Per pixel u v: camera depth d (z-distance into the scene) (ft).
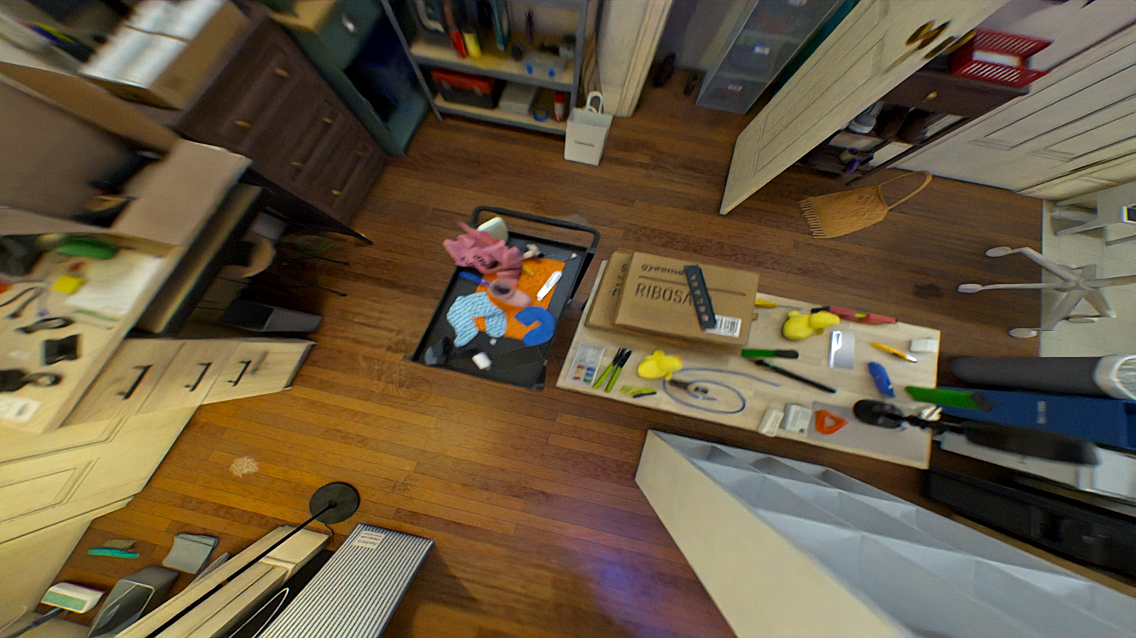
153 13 2.796
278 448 4.600
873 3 3.400
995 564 2.343
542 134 5.931
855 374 2.578
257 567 3.659
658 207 5.608
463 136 5.895
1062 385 3.904
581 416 4.764
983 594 2.258
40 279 2.653
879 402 2.403
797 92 4.321
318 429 4.668
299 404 4.746
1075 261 5.477
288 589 3.554
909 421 2.183
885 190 5.755
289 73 3.625
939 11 2.521
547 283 2.496
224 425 4.663
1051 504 3.315
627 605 4.213
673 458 3.702
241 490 4.466
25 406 2.428
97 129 2.647
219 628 2.942
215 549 4.292
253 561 3.185
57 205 2.597
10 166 2.335
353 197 5.225
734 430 4.749
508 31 4.584
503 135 5.913
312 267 5.254
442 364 2.389
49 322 2.557
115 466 3.993
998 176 5.534
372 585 3.507
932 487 4.434
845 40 3.643
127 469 4.138
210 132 3.133
